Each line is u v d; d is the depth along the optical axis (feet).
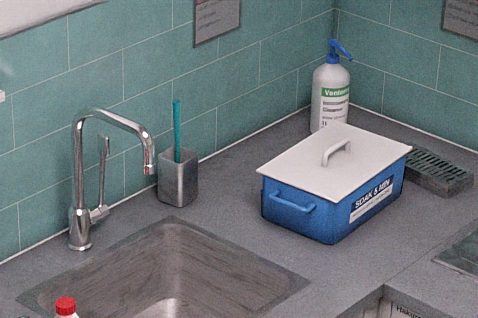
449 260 9.144
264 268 9.062
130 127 8.373
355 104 11.232
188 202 9.728
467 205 9.840
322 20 10.949
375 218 9.640
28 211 9.030
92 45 8.970
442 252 9.215
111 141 9.443
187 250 9.522
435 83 10.603
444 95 10.584
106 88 9.219
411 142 10.686
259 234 9.404
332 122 10.072
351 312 8.702
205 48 9.904
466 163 10.405
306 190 9.182
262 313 8.559
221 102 10.273
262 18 10.317
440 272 9.045
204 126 10.209
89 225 9.127
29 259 9.041
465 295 8.812
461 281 8.956
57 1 8.620
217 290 9.435
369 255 9.206
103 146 9.034
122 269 9.268
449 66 10.456
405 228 9.531
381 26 10.766
